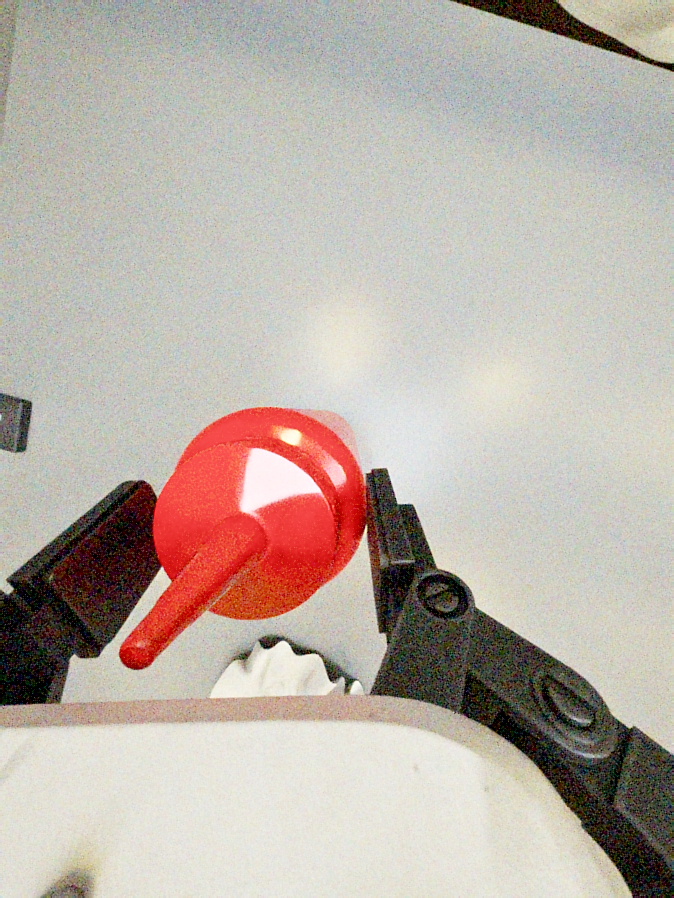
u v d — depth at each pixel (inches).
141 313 11.72
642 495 12.11
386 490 3.14
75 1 10.27
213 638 13.69
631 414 11.67
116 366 12.05
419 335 11.50
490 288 11.18
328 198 10.92
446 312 11.35
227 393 12.06
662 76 10.04
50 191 11.18
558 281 11.07
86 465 12.69
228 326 11.68
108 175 11.04
